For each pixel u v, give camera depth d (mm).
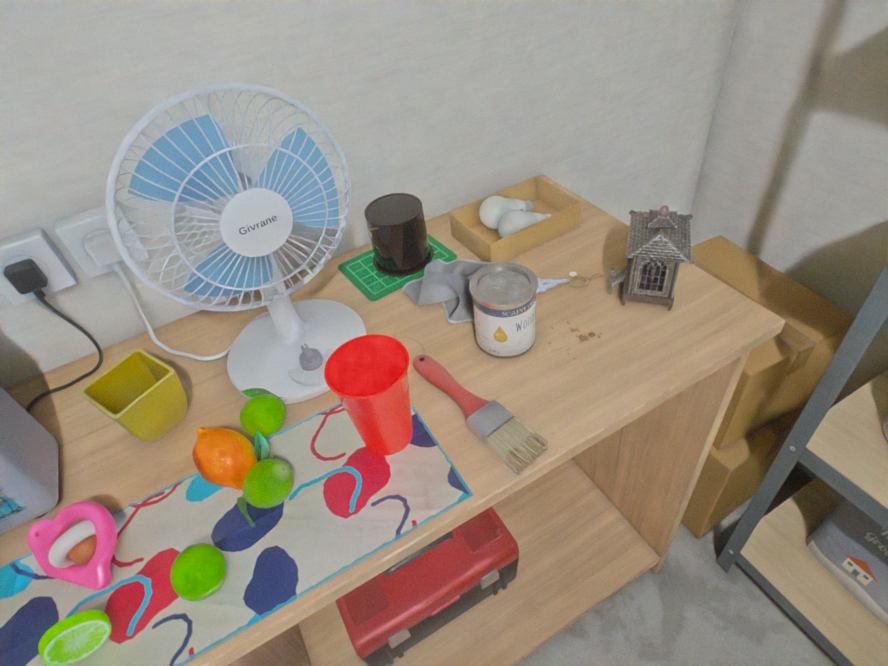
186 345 849
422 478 630
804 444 953
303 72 783
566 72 1012
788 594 1179
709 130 1321
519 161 1078
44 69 638
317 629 1246
